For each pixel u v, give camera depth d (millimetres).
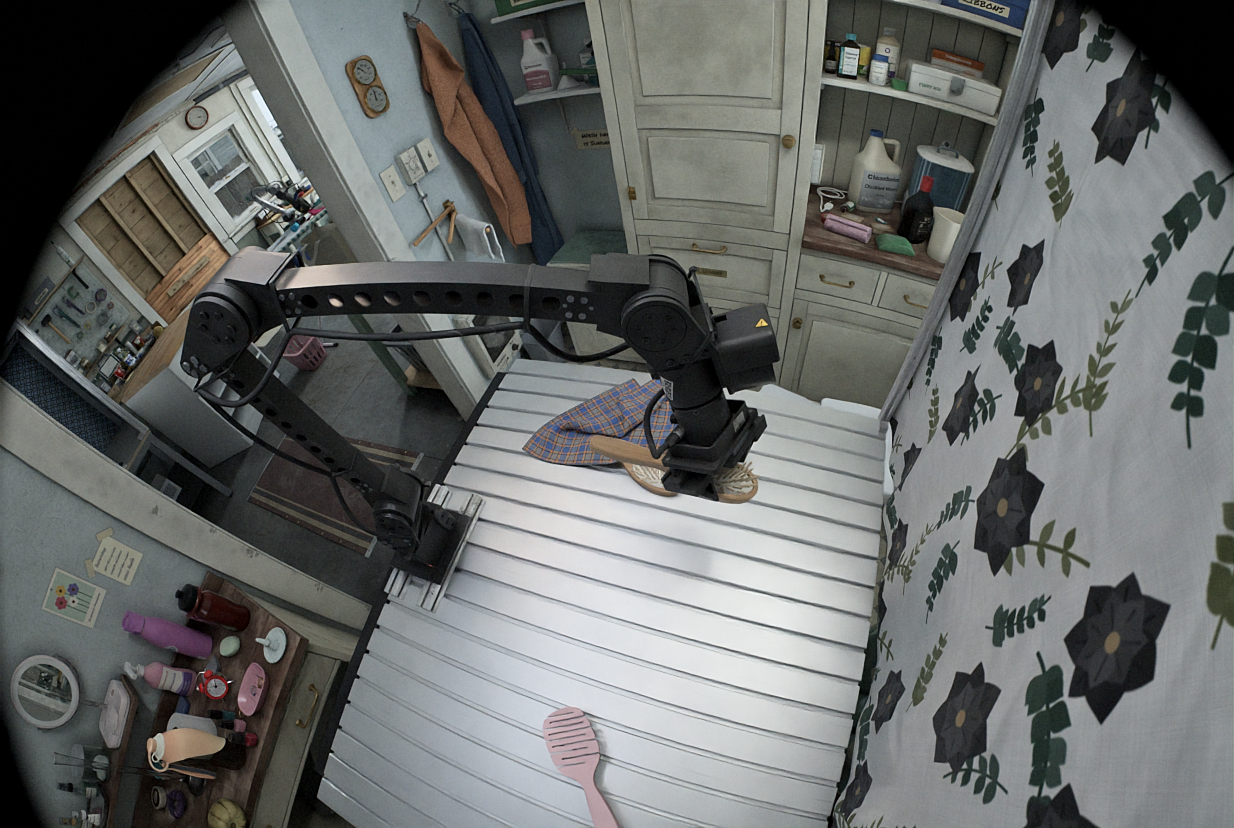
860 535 717
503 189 1311
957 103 699
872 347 1396
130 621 563
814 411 833
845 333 1389
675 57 717
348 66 631
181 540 727
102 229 1213
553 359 2061
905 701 466
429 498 799
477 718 648
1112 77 116
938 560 469
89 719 466
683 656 664
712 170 1006
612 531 764
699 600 699
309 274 260
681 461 455
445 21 792
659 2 583
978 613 362
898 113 928
